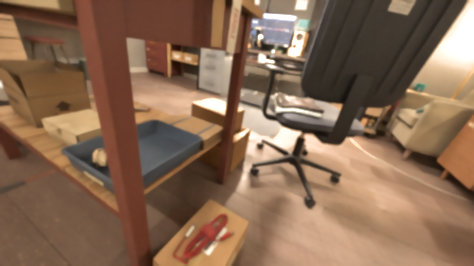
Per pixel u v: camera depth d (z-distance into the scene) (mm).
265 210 843
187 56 2960
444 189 1271
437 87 1998
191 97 2354
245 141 1126
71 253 564
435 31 558
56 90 689
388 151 1746
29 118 688
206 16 440
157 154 650
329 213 891
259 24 2378
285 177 1101
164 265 462
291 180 1083
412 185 1251
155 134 778
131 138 348
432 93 2033
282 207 877
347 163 1391
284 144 1518
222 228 577
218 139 830
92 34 248
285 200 924
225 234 553
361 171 1314
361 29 548
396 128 1811
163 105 1909
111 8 250
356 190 1096
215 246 525
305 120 795
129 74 304
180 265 467
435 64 1945
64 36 2252
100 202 492
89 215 686
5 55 1542
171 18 353
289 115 810
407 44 573
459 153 1250
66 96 723
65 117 657
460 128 1328
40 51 2109
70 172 512
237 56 674
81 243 594
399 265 702
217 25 428
